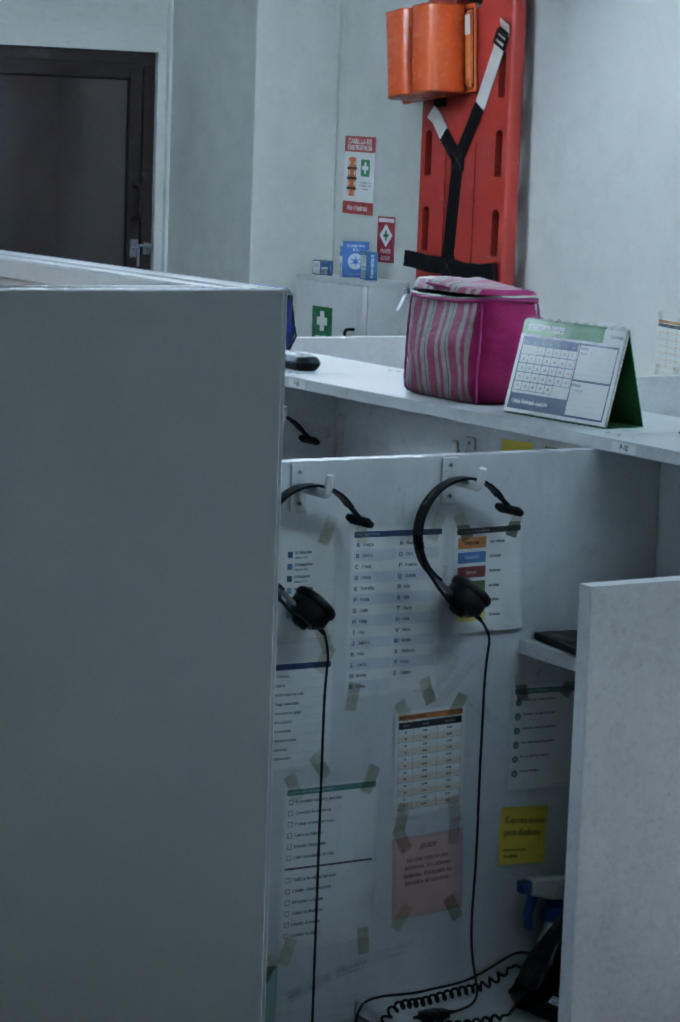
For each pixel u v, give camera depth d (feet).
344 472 10.087
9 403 4.780
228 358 5.005
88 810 4.991
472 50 22.961
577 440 10.837
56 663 4.909
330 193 25.754
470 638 10.528
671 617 7.499
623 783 7.495
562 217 22.440
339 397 13.229
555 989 10.244
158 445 4.954
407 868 10.525
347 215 25.602
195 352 4.966
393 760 10.413
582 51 22.070
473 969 10.534
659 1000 7.693
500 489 10.498
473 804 10.660
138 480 4.942
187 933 5.148
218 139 25.840
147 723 5.030
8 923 4.937
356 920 10.428
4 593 4.832
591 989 7.546
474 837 10.688
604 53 21.799
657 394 14.368
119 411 4.900
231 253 25.712
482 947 10.795
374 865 10.435
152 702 5.029
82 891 5.010
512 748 10.721
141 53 26.586
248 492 5.072
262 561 5.111
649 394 14.338
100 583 4.933
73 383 4.842
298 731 10.140
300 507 9.987
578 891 7.464
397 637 10.331
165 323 4.923
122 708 4.997
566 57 22.276
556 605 10.738
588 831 7.451
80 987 5.039
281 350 5.064
